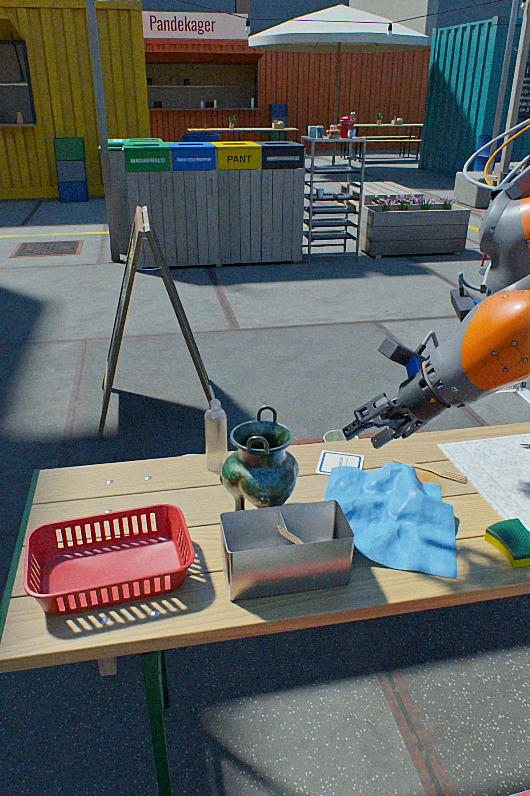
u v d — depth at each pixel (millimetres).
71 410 3179
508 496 1213
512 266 1065
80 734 1582
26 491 2540
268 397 3326
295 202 5575
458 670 1766
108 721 1616
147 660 933
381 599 972
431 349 3953
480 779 1482
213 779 1481
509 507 1181
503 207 1066
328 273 5560
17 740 1564
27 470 2679
